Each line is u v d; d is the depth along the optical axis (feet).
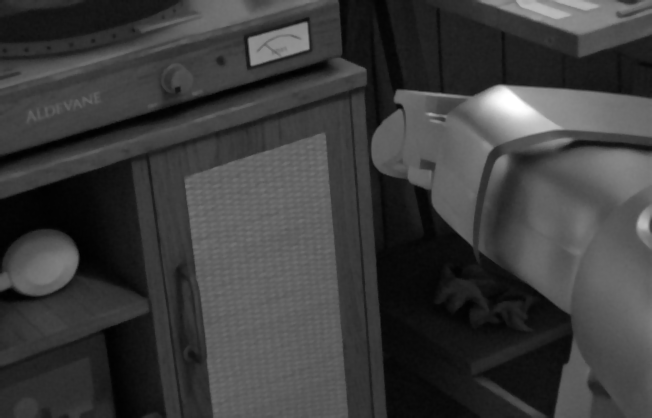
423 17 7.568
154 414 5.697
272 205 5.629
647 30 4.938
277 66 5.502
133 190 5.302
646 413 1.023
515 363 8.026
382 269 7.287
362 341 6.090
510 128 1.267
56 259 5.480
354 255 5.926
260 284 5.713
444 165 1.339
